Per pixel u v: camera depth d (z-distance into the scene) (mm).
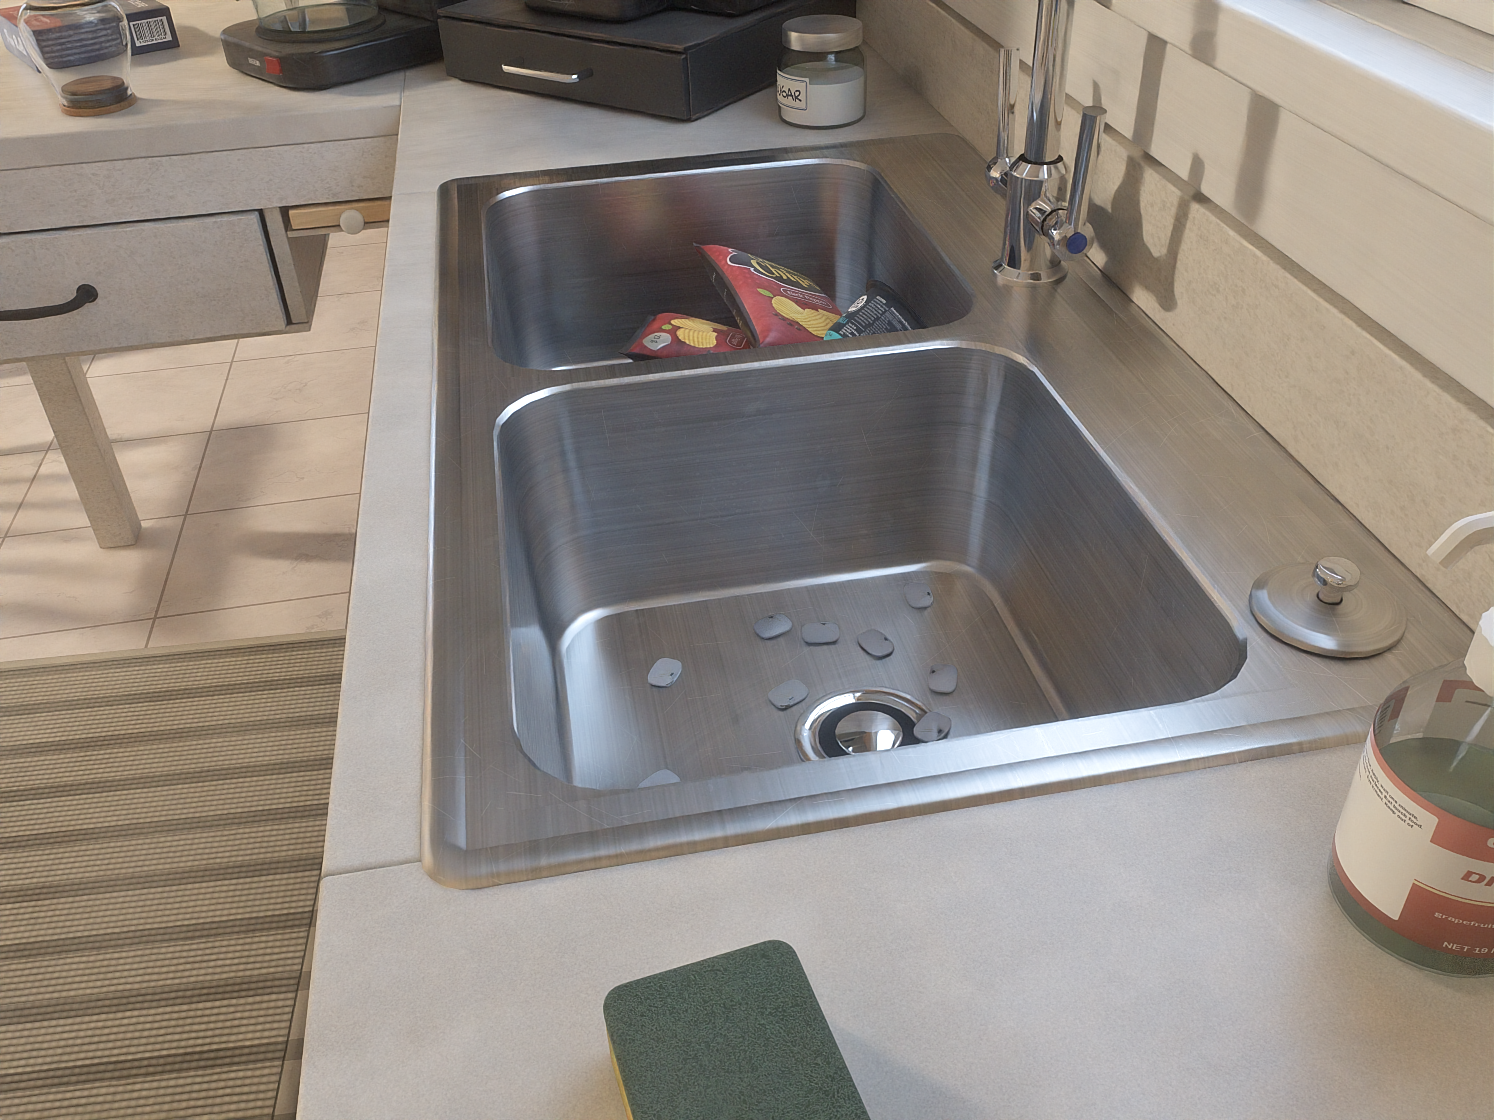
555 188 1103
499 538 673
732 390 828
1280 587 605
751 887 484
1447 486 592
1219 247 761
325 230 1379
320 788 1732
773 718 800
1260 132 706
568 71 1271
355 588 644
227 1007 1458
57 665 1960
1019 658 838
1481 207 509
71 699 1895
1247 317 741
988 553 896
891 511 898
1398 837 423
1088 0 891
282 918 1557
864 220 1136
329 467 2418
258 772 1760
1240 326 750
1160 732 540
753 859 495
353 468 2412
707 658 848
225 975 1493
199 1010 1456
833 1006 441
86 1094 1376
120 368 2778
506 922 474
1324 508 667
